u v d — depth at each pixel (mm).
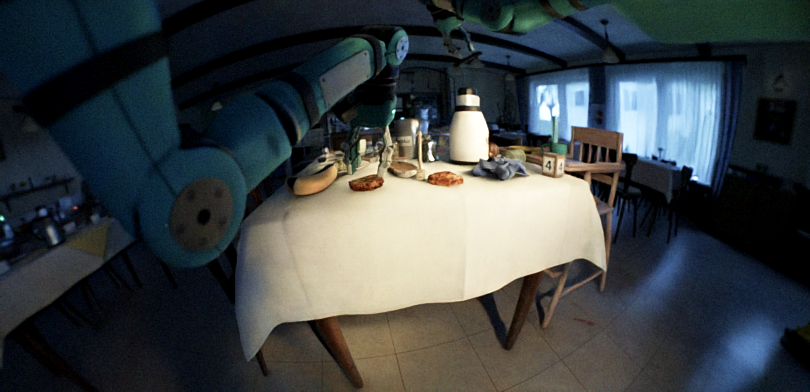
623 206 1364
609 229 837
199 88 2835
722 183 936
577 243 515
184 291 1040
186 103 3130
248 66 2956
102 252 383
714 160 1072
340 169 634
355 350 860
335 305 413
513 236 443
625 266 1126
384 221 371
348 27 2556
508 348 792
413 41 3511
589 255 510
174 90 2249
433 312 1081
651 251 1189
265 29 1902
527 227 450
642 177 1388
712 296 503
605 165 653
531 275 635
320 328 508
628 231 1577
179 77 1910
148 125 50
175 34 982
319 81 177
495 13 263
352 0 1799
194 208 94
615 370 512
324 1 1686
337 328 534
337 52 189
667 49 1200
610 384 466
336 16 2144
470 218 399
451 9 371
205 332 773
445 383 692
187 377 480
